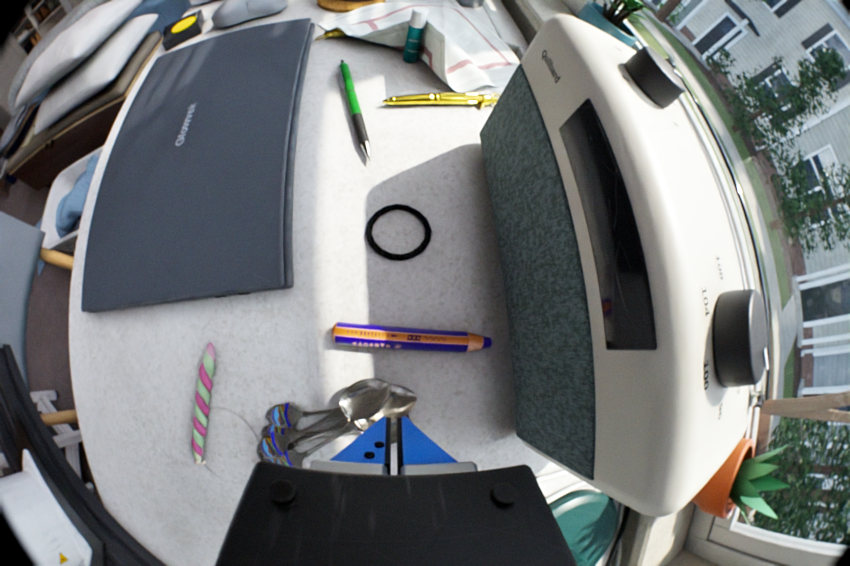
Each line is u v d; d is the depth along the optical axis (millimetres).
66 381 460
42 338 421
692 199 83
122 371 125
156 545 89
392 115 223
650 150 82
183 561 94
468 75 243
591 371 108
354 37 237
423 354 189
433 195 215
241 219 159
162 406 133
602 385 101
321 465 68
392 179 210
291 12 229
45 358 412
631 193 85
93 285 114
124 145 137
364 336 168
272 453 138
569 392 121
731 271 85
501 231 190
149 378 134
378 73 231
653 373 76
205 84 168
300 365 169
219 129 165
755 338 56
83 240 127
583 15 203
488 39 279
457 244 211
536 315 152
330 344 176
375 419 156
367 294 189
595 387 105
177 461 126
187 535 107
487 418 190
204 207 153
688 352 68
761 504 72
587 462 102
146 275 133
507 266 185
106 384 116
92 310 112
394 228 202
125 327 134
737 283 85
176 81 160
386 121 220
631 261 87
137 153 141
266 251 160
